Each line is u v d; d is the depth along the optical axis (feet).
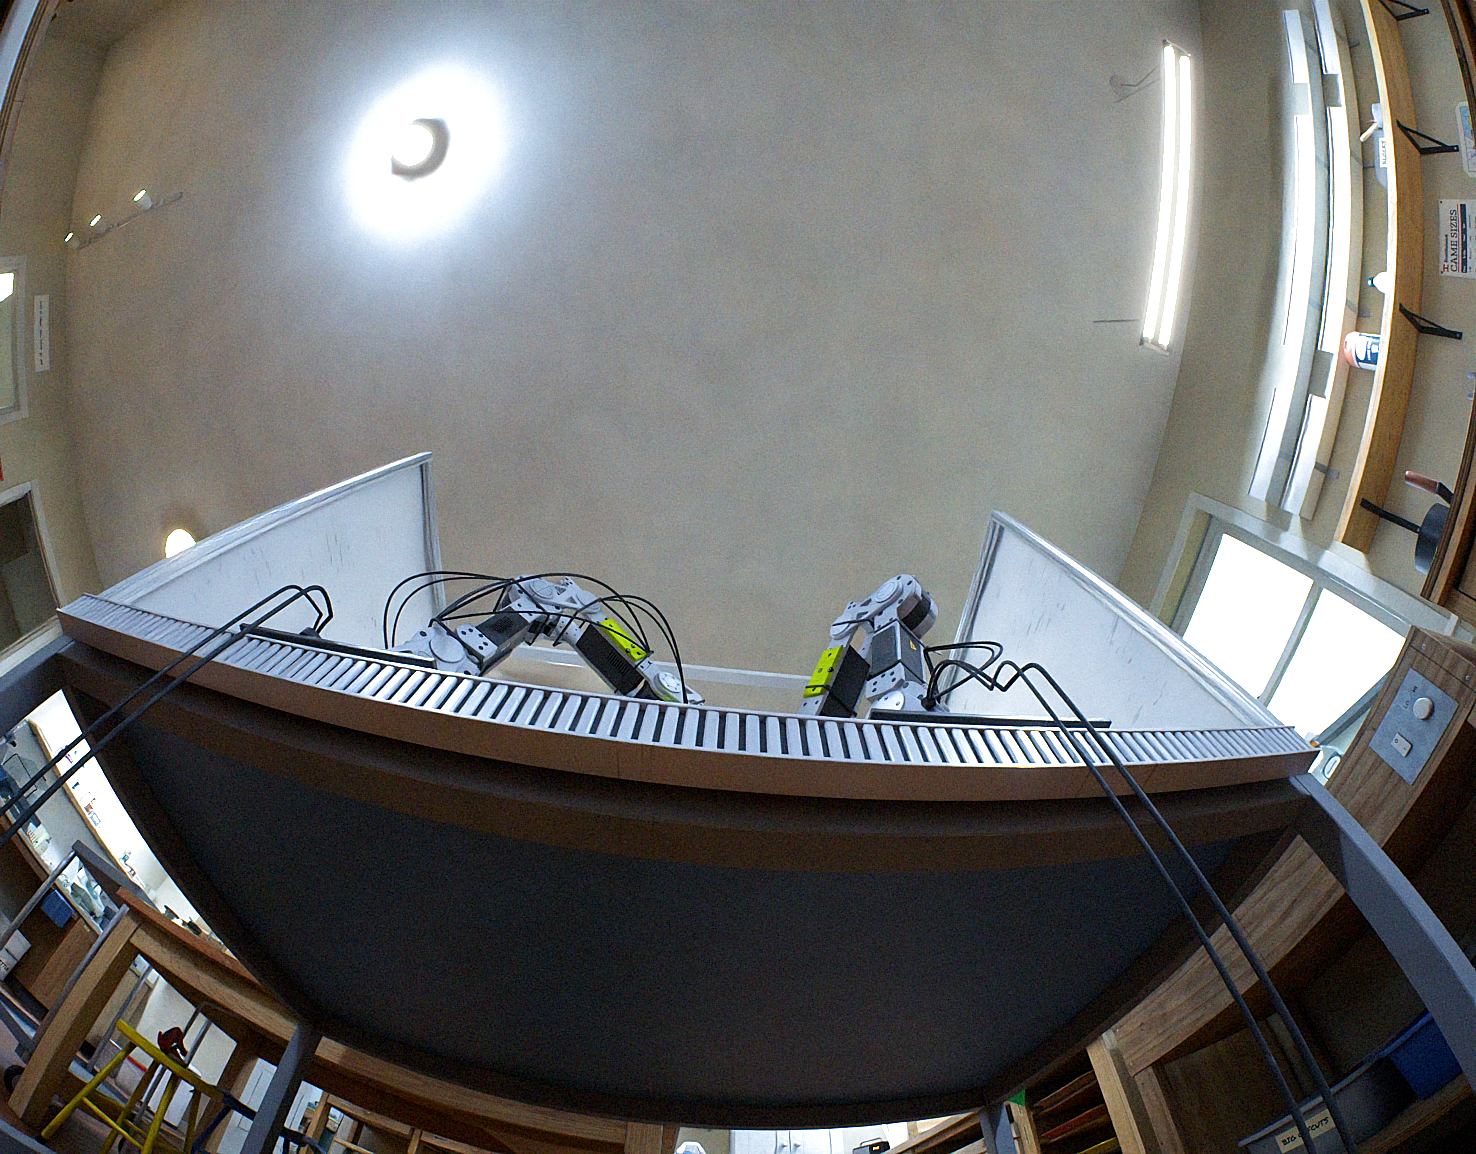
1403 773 1.347
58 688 0.874
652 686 2.558
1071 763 1.007
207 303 5.055
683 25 4.076
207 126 3.725
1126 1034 2.711
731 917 1.304
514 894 1.293
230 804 1.242
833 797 1.014
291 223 4.764
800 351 5.806
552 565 6.912
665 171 4.918
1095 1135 3.162
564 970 1.480
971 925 1.355
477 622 7.278
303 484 6.362
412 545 3.756
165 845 1.305
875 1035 1.721
